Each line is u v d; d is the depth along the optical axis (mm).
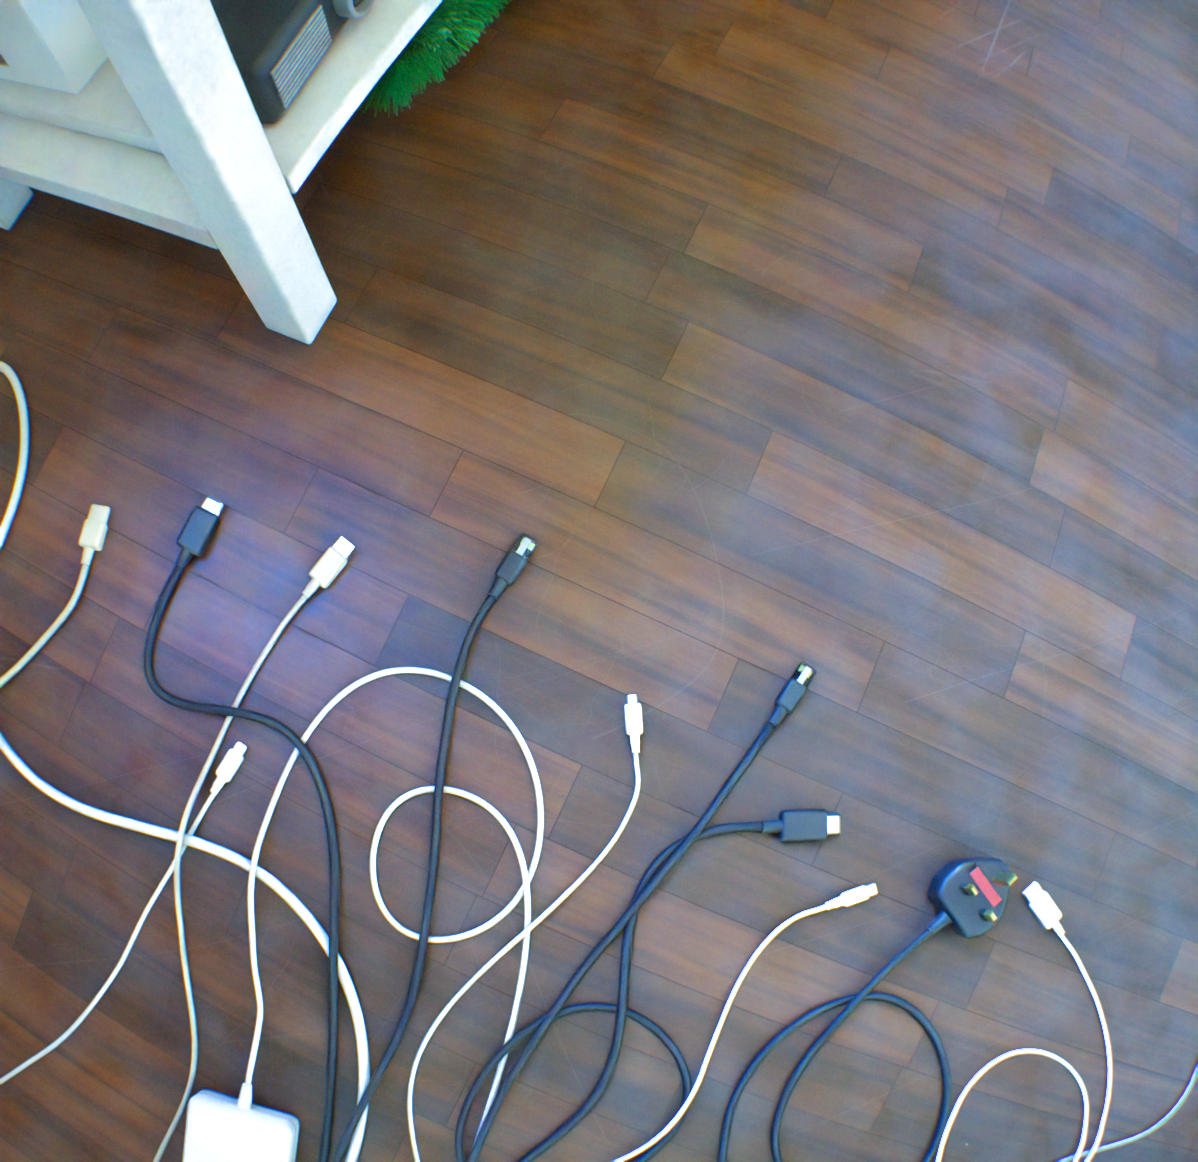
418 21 536
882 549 615
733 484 622
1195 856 575
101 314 642
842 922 567
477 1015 553
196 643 595
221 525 611
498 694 593
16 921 554
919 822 580
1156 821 580
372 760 583
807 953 563
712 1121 540
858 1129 539
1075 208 678
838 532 617
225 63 384
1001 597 610
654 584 608
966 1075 546
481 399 631
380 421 627
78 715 584
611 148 674
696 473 623
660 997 557
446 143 673
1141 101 710
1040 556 617
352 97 515
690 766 586
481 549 610
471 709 590
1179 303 663
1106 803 583
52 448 621
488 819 577
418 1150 533
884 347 645
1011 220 672
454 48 638
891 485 624
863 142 682
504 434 626
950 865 563
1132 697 598
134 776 577
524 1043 550
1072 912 568
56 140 527
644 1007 556
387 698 591
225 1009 548
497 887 569
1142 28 734
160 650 594
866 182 674
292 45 466
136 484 616
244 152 442
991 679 599
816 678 598
